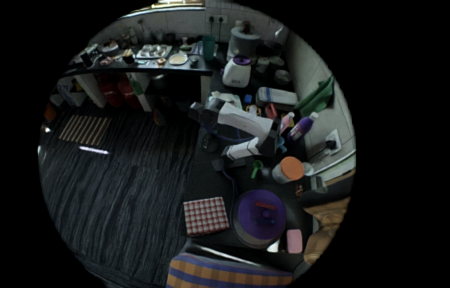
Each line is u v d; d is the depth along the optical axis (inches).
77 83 71.20
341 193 15.79
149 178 66.40
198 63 51.10
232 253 34.42
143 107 76.50
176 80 70.58
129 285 47.48
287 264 31.55
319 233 21.08
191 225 28.14
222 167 31.54
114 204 61.69
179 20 51.87
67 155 73.71
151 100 76.27
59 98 85.53
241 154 25.56
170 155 71.06
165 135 76.24
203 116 21.58
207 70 48.99
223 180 32.10
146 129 78.44
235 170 32.99
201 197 30.70
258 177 32.06
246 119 18.27
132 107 80.41
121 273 49.53
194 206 29.63
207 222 28.30
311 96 30.72
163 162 69.59
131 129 78.92
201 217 28.79
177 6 48.58
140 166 69.16
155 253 53.02
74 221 58.35
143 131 77.95
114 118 83.14
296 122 38.21
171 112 82.90
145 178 66.47
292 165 27.68
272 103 39.86
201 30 54.72
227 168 32.99
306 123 28.63
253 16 44.73
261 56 48.66
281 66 46.63
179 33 57.37
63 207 61.11
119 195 63.40
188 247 32.86
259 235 23.55
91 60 54.31
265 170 32.69
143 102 72.69
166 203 61.33
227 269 21.76
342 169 21.67
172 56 53.31
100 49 60.20
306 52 35.24
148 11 49.37
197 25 52.97
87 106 89.55
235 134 37.14
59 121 85.87
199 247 35.23
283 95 38.43
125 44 59.49
